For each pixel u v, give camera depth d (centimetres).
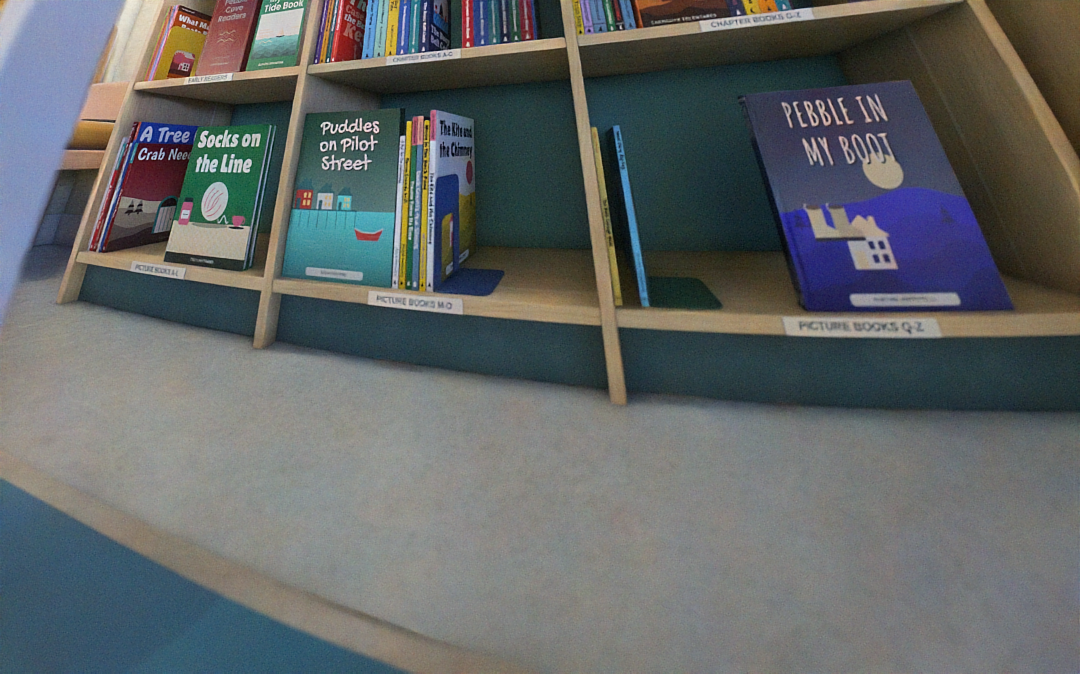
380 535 26.0
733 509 26.6
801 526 24.6
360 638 19.1
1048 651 16.0
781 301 43.0
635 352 43.8
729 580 21.6
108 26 21.6
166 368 48.3
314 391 44.1
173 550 23.8
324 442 35.7
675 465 31.4
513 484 30.4
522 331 48.1
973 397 33.5
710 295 45.9
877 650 17.1
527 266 62.8
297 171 66.7
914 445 30.4
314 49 77.0
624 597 21.2
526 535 25.8
